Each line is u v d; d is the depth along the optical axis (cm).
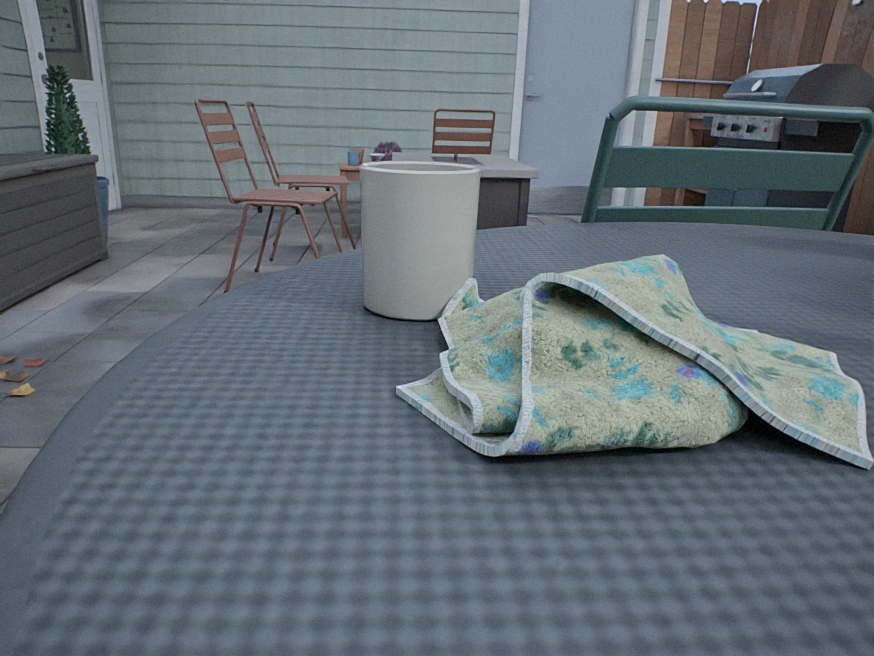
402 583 18.6
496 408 25.5
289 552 19.8
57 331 248.0
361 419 28.3
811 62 449.6
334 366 34.1
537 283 28.9
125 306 280.7
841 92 334.4
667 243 70.6
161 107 524.4
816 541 21.0
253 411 28.8
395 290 41.2
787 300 49.5
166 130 530.7
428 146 544.2
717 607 18.0
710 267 59.7
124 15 498.5
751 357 33.1
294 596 18.0
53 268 305.7
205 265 356.8
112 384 31.2
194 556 19.5
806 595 18.5
